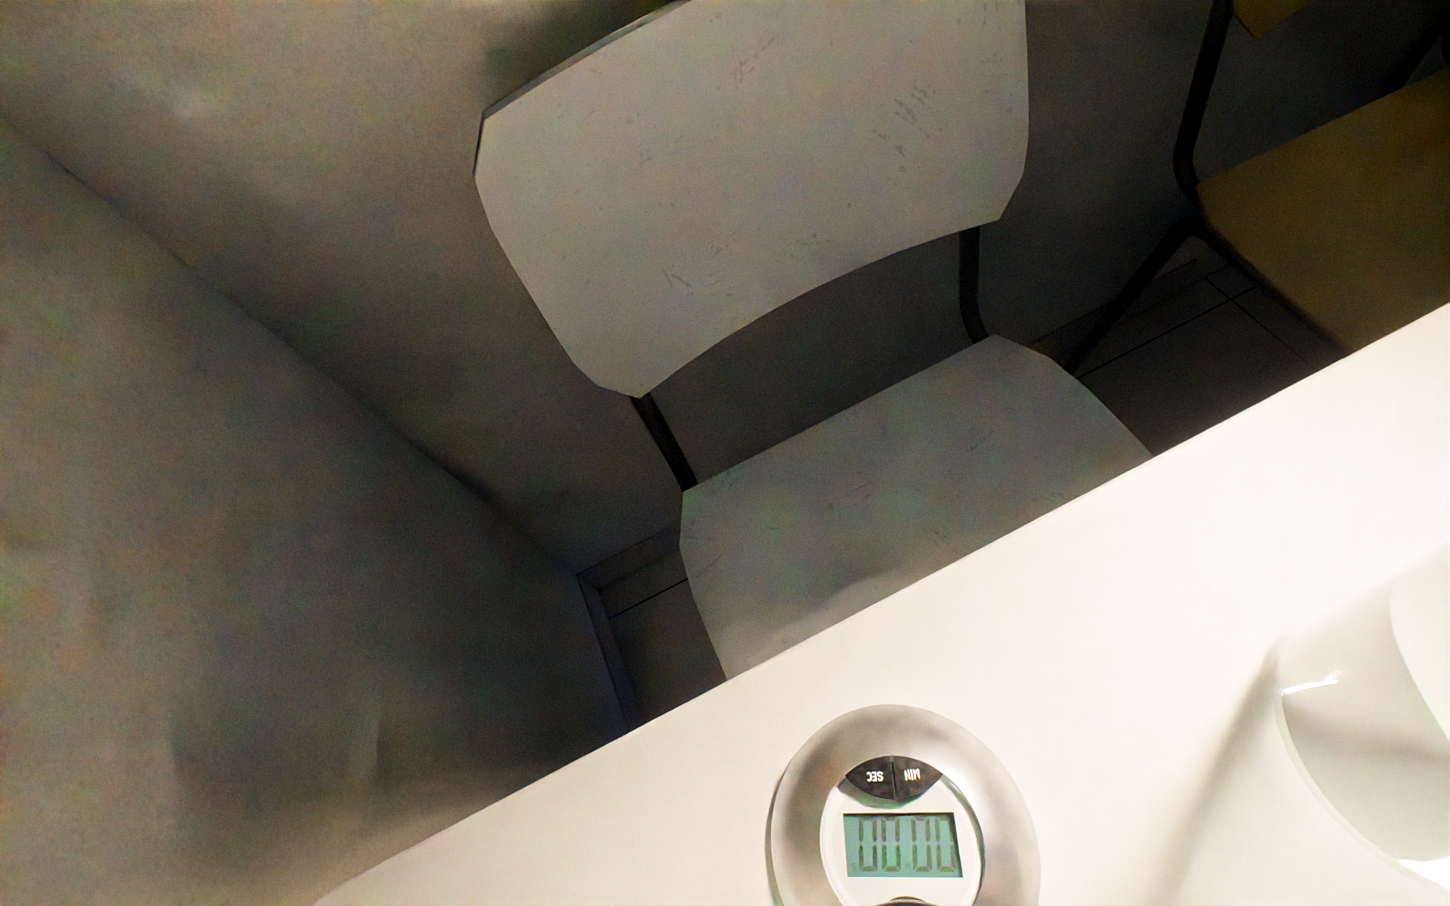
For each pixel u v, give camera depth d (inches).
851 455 25.47
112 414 13.79
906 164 20.48
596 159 17.47
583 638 36.90
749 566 24.15
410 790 17.01
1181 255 42.62
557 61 18.66
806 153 19.47
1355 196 26.65
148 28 14.70
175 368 16.24
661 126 17.71
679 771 10.96
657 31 16.49
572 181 17.48
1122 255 39.57
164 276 17.52
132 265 16.55
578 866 10.59
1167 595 10.78
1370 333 23.69
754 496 25.35
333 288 21.00
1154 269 31.26
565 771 11.31
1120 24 26.03
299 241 19.49
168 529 13.74
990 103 19.81
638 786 10.97
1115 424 23.84
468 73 17.97
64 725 10.15
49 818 9.40
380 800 15.81
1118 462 23.26
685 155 18.35
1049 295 39.61
